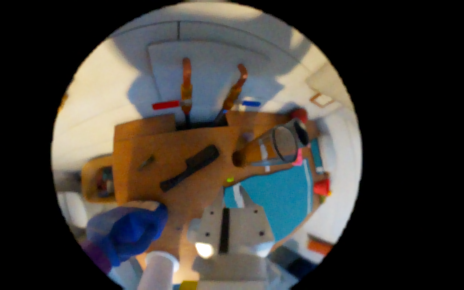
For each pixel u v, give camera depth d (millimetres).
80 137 240
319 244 382
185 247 260
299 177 397
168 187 284
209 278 51
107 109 202
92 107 161
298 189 383
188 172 305
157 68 141
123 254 74
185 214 285
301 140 327
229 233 106
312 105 347
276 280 382
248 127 385
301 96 287
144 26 57
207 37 108
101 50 53
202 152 327
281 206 345
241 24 77
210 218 137
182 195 295
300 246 660
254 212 132
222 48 122
